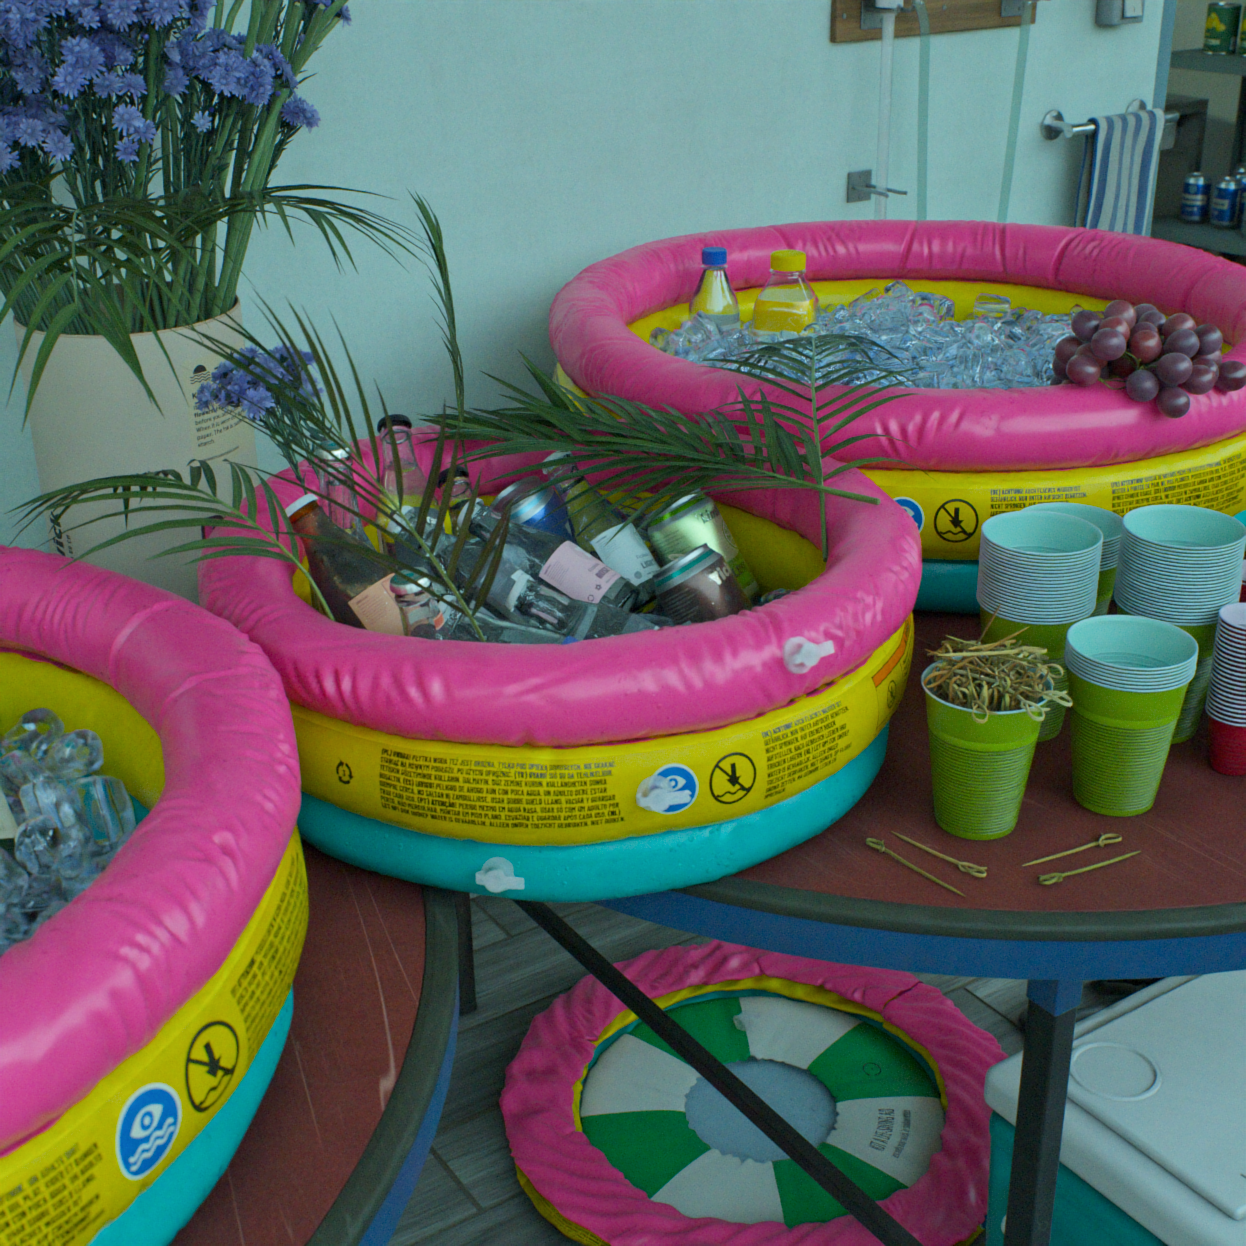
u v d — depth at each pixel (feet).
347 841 4.145
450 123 6.969
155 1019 2.790
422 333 7.223
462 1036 7.458
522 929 8.182
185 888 2.892
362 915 4.051
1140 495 5.353
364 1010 3.723
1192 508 4.715
